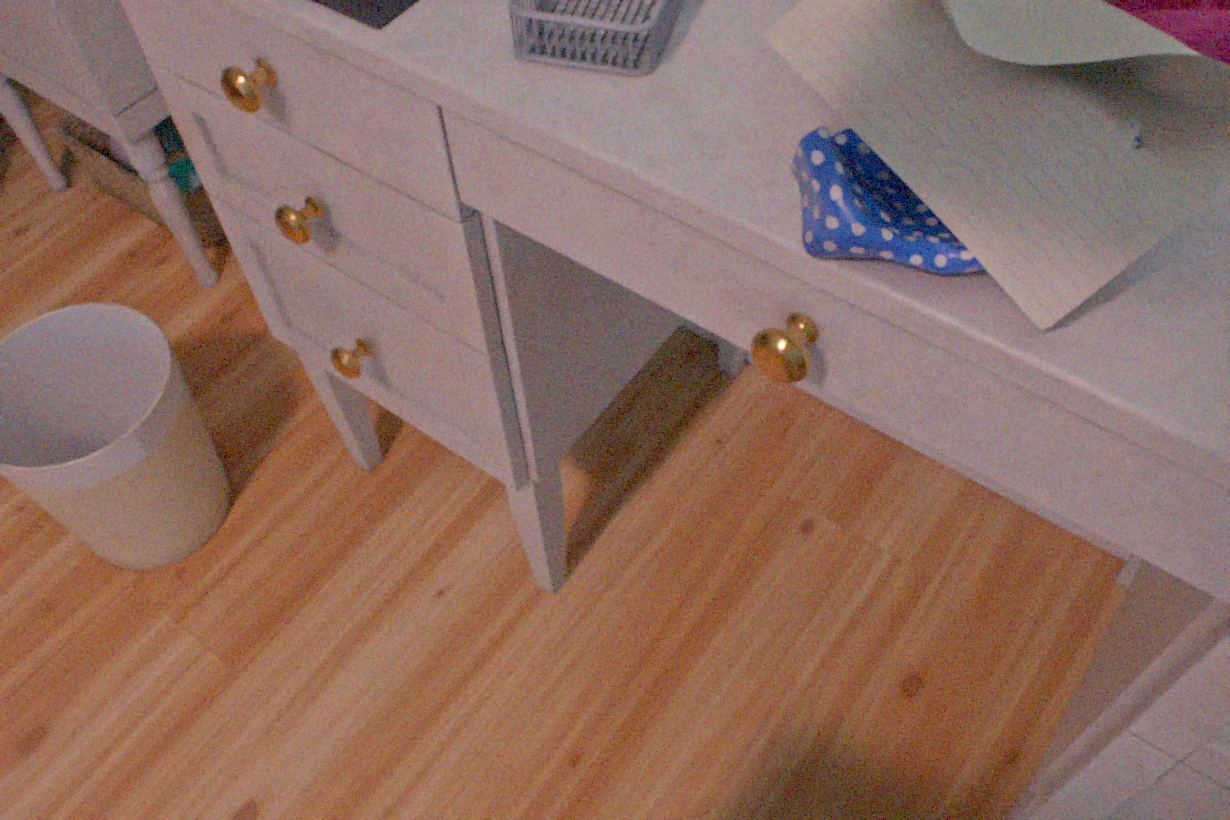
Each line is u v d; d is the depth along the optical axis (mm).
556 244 658
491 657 1198
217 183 919
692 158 547
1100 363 463
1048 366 464
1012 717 1140
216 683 1189
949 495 1301
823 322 554
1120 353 466
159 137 1685
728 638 1203
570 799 1105
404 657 1201
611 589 1242
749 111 567
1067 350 468
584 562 1264
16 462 1175
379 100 666
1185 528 496
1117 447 487
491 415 906
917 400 551
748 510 1298
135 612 1243
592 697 1168
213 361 1458
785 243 512
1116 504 513
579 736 1143
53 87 1297
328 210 840
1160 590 737
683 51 599
